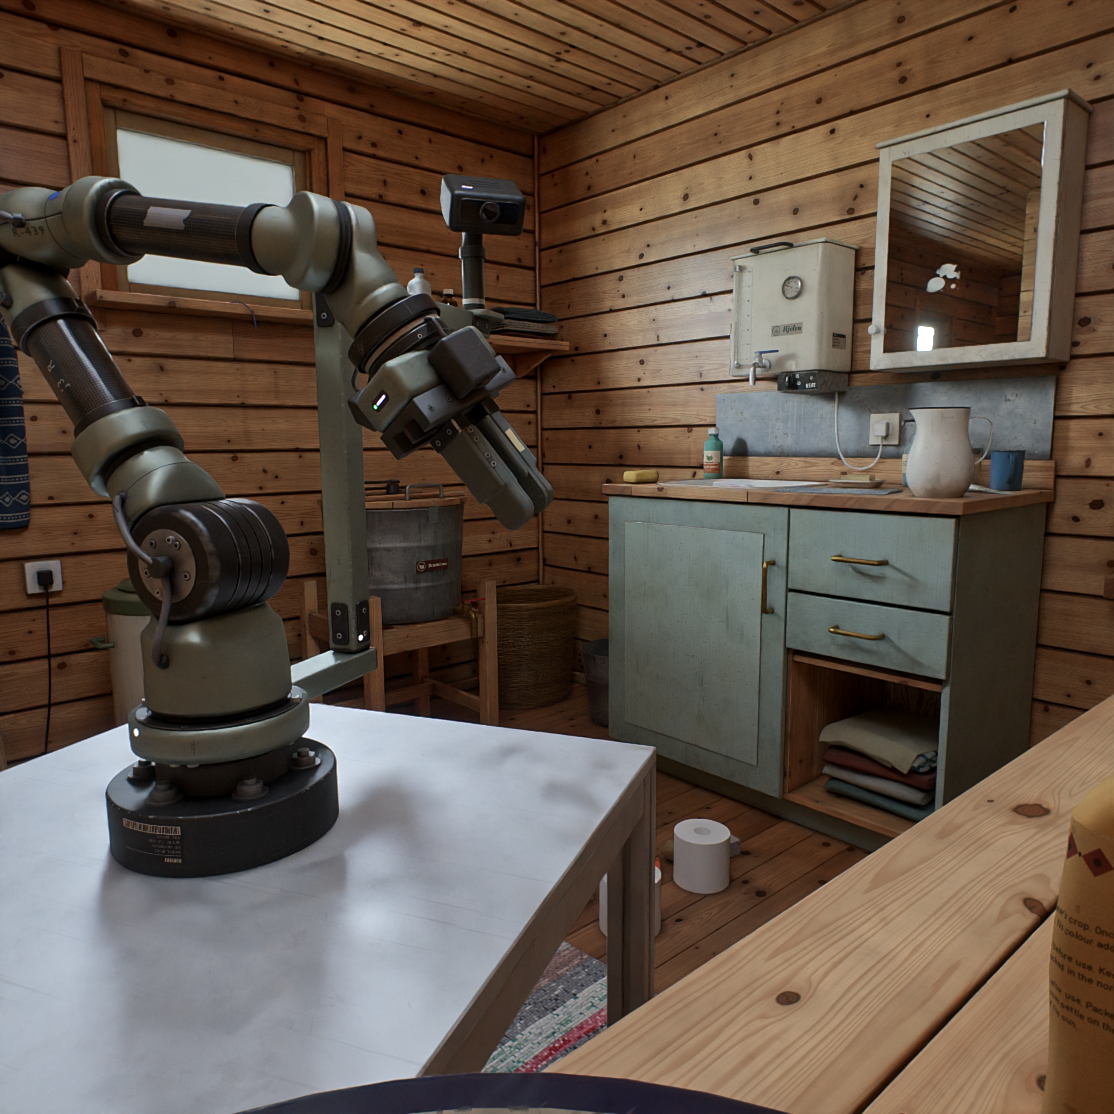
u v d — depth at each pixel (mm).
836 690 2193
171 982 473
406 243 2925
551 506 3407
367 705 2342
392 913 540
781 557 2004
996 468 1977
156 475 613
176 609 601
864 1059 351
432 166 2961
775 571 2021
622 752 814
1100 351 1910
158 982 473
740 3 2269
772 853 1983
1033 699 2107
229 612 629
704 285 2721
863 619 1861
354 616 842
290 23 2357
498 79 2734
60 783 751
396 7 2275
